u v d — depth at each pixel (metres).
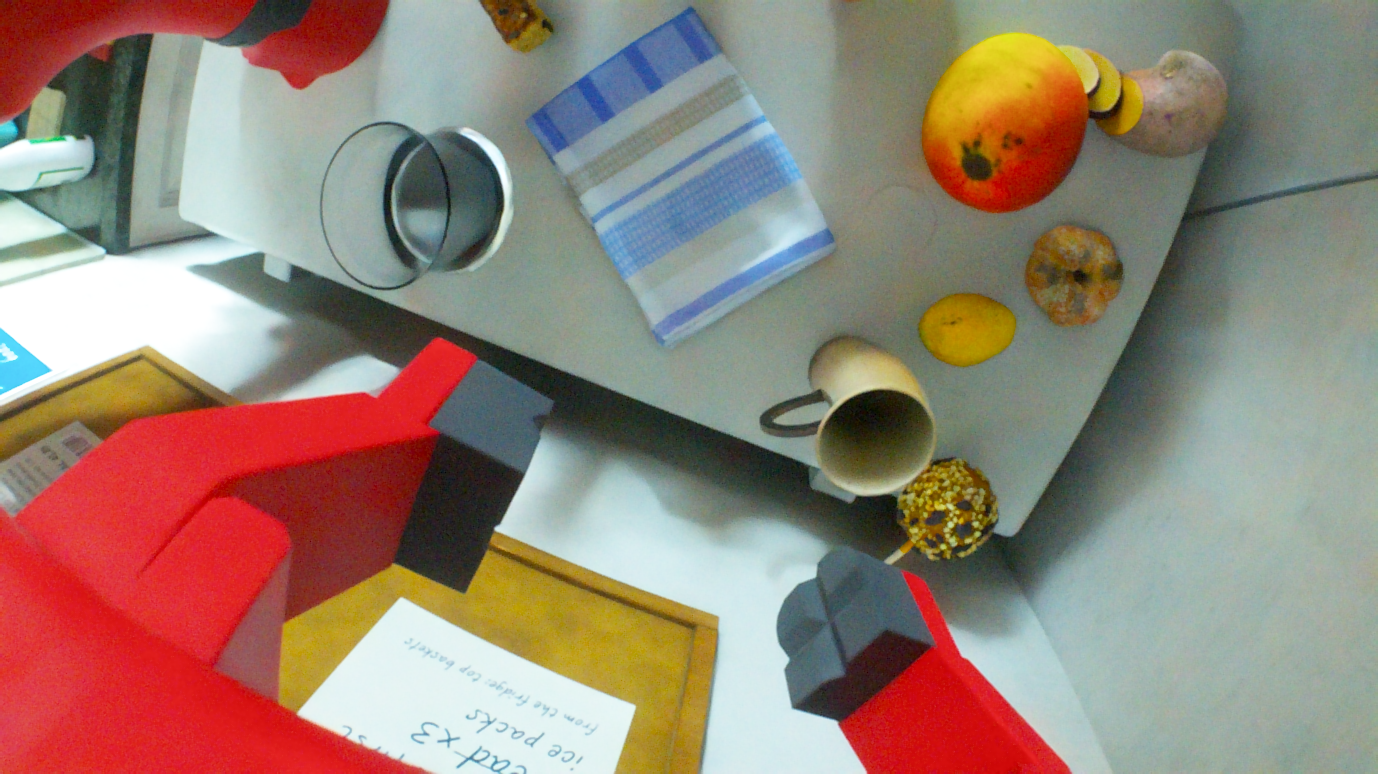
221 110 0.429
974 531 0.422
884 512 0.634
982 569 0.586
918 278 0.439
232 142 0.442
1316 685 0.196
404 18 0.392
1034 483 0.493
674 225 0.429
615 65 0.383
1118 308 0.424
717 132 0.404
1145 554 0.407
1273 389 0.312
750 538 0.493
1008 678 0.417
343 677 0.221
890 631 0.058
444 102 0.420
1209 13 0.311
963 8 0.354
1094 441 0.538
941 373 0.465
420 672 0.246
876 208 0.423
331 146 0.439
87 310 0.352
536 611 0.319
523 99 0.415
